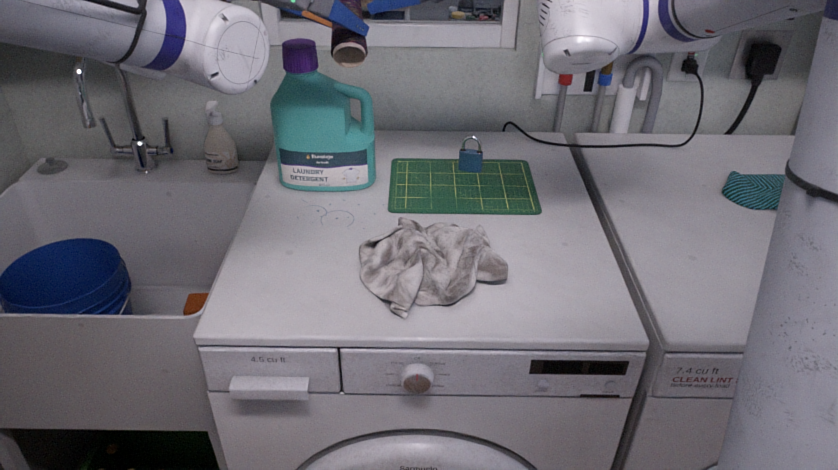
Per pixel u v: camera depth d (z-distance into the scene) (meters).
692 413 1.039
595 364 0.969
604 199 1.279
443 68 1.484
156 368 1.209
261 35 0.739
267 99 1.532
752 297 1.032
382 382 0.998
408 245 1.062
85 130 1.584
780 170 1.382
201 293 1.607
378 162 1.395
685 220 1.216
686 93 1.513
